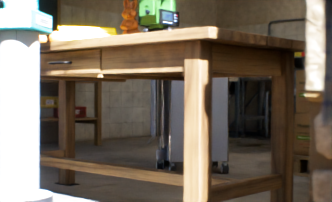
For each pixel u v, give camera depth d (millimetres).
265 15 8111
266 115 7126
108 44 2265
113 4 7110
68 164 2986
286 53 2444
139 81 7473
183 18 8123
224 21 8596
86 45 2356
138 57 2227
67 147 3486
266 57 2370
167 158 4109
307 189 3386
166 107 4173
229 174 4008
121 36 2214
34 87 2329
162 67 2142
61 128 3503
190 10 8241
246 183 2255
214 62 2103
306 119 3991
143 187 3422
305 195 3182
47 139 6390
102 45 2289
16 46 2282
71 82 3501
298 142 4040
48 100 5795
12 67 2283
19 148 2292
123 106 7263
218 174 4004
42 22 2335
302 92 4012
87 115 6820
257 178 2329
